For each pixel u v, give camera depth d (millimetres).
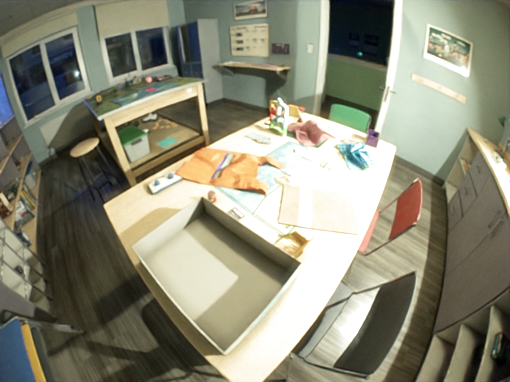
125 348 849
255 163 893
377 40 3766
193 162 978
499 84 608
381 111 1365
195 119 3440
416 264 1128
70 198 1956
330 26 4481
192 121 3376
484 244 549
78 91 2794
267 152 1034
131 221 709
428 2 826
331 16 4248
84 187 2109
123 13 2489
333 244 593
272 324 425
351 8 3680
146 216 728
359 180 828
